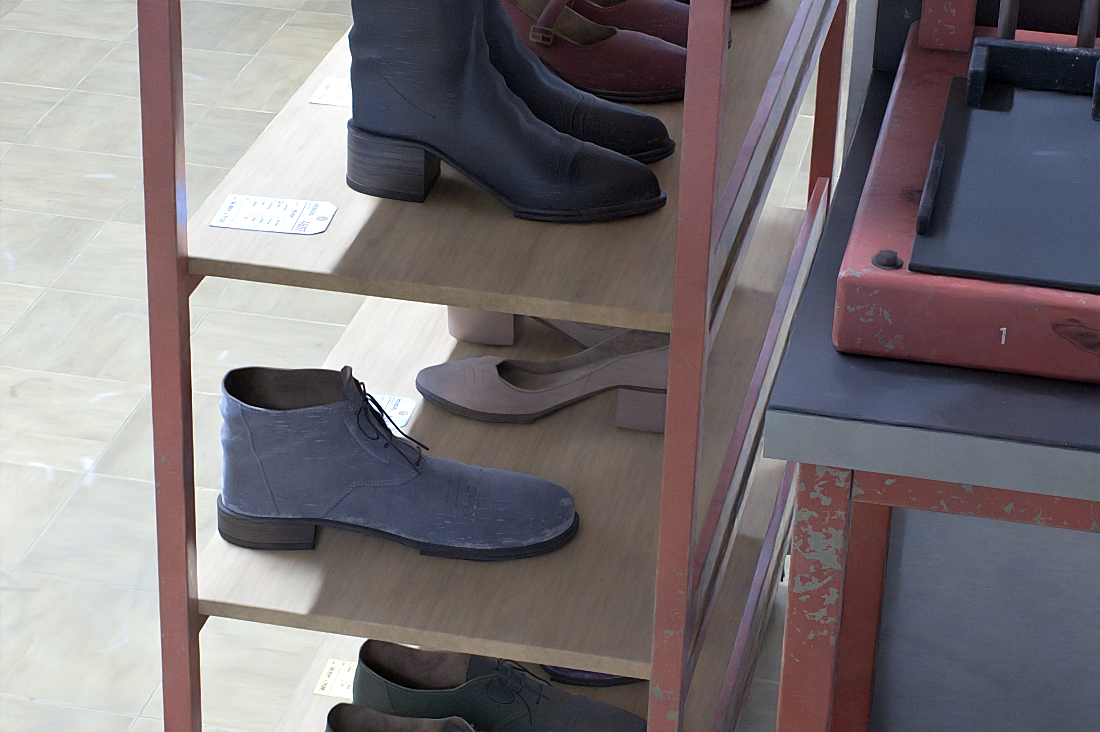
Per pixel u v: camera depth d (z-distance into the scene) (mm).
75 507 3285
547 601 2189
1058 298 1744
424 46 2081
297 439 2192
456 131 2111
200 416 3501
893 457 1720
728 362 2578
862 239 1813
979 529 2461
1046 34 2182
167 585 2145
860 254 1791
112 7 4853
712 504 2257
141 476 3357
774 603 3144
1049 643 2497
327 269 2026
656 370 2419
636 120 2210
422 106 2107
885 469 1725
